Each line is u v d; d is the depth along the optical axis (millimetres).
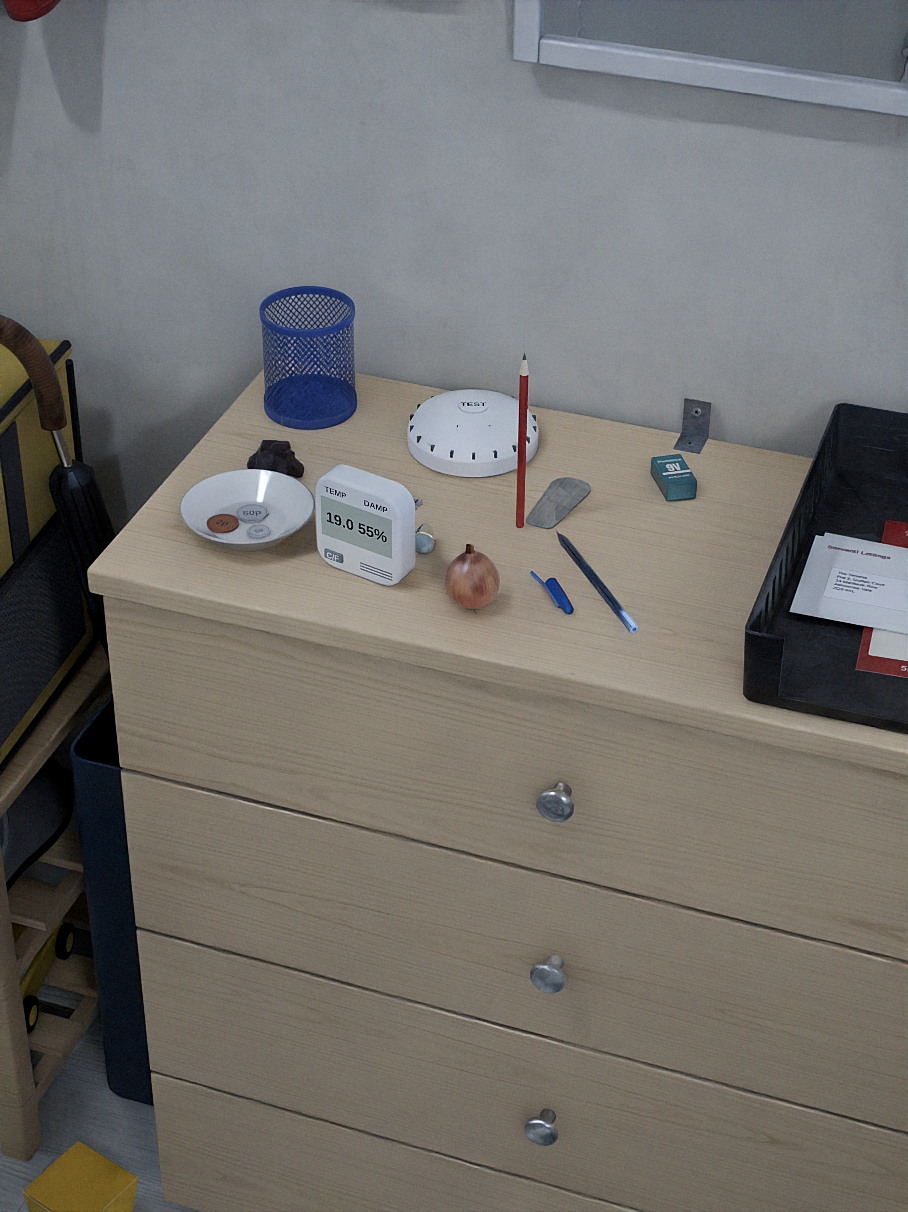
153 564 1800
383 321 2029
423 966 1915
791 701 1644
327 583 1780
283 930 1950
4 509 2033
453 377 2035
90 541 2078
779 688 1643
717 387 1947
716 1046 1847
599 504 1876
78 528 2069
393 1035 1975
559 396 2008
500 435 1907
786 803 1684
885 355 1876
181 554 1812
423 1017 1949
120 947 2265
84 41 1977
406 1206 2098
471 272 1969
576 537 1836
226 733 1845
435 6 1844
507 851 1808
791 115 1790
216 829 1911
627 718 1692
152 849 1952
